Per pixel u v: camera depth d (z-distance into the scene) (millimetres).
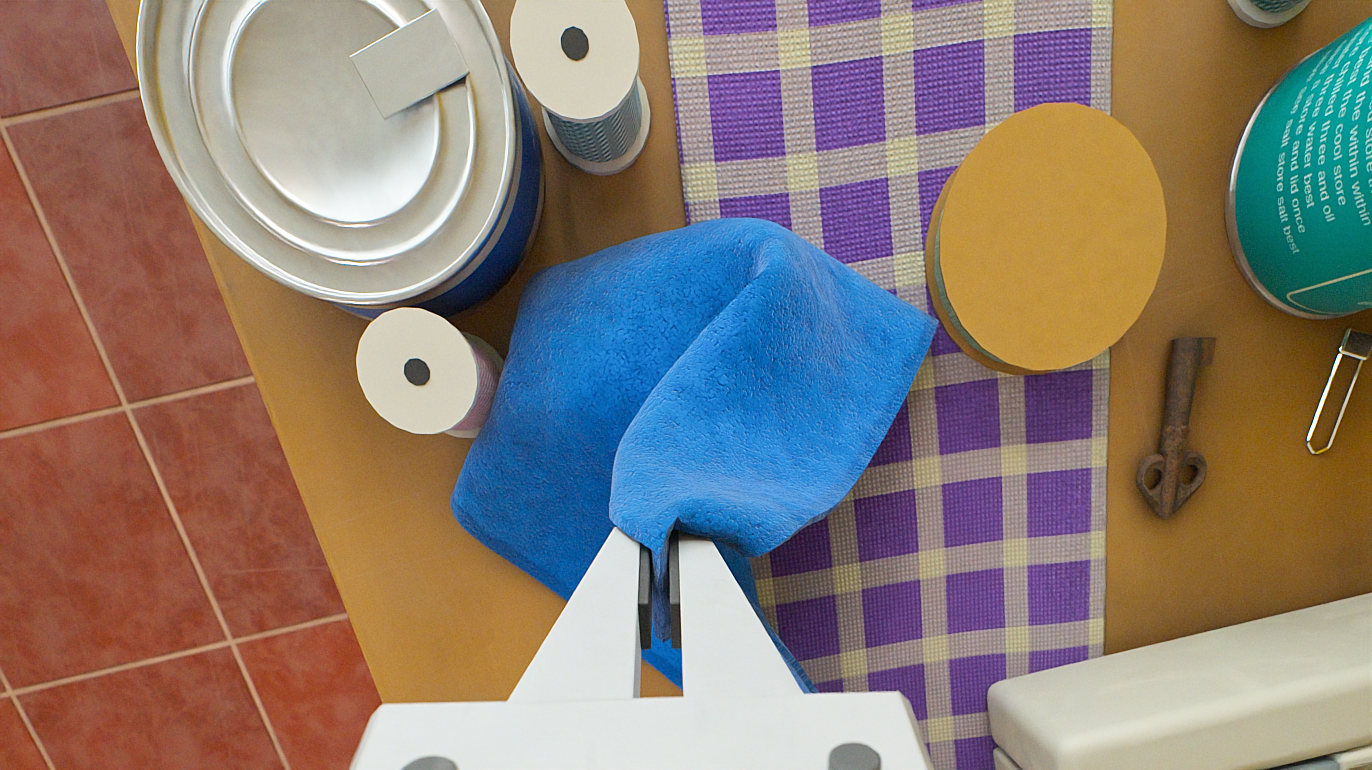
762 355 223
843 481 230
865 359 251
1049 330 263
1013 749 294
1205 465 296
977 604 307
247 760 1057
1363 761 258
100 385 915
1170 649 304
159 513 960
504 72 211
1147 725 250
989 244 254
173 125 212
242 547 980
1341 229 235
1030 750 274
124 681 1014
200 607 996
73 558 966
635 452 202
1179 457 291
